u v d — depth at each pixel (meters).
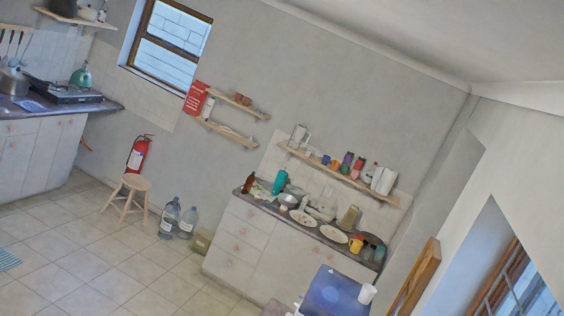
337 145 4.173
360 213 4.205
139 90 4.681
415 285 1.892
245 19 4.247
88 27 4.533
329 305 2.328
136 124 4.751
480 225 1.661
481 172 1.952
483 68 1.825
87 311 3.196
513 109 1.955
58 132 4.044
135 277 3.743
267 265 3.918
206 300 3.846
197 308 3.705
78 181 4.786
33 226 3.808
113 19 4.646
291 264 3.852
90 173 5.010
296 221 3.822
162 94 4.612
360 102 4.056
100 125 4.880
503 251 1.651
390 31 2.054
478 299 1.668
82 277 3.488
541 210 1.104
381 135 4.046
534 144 1.420
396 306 2.137
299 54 4.150
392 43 2.977
